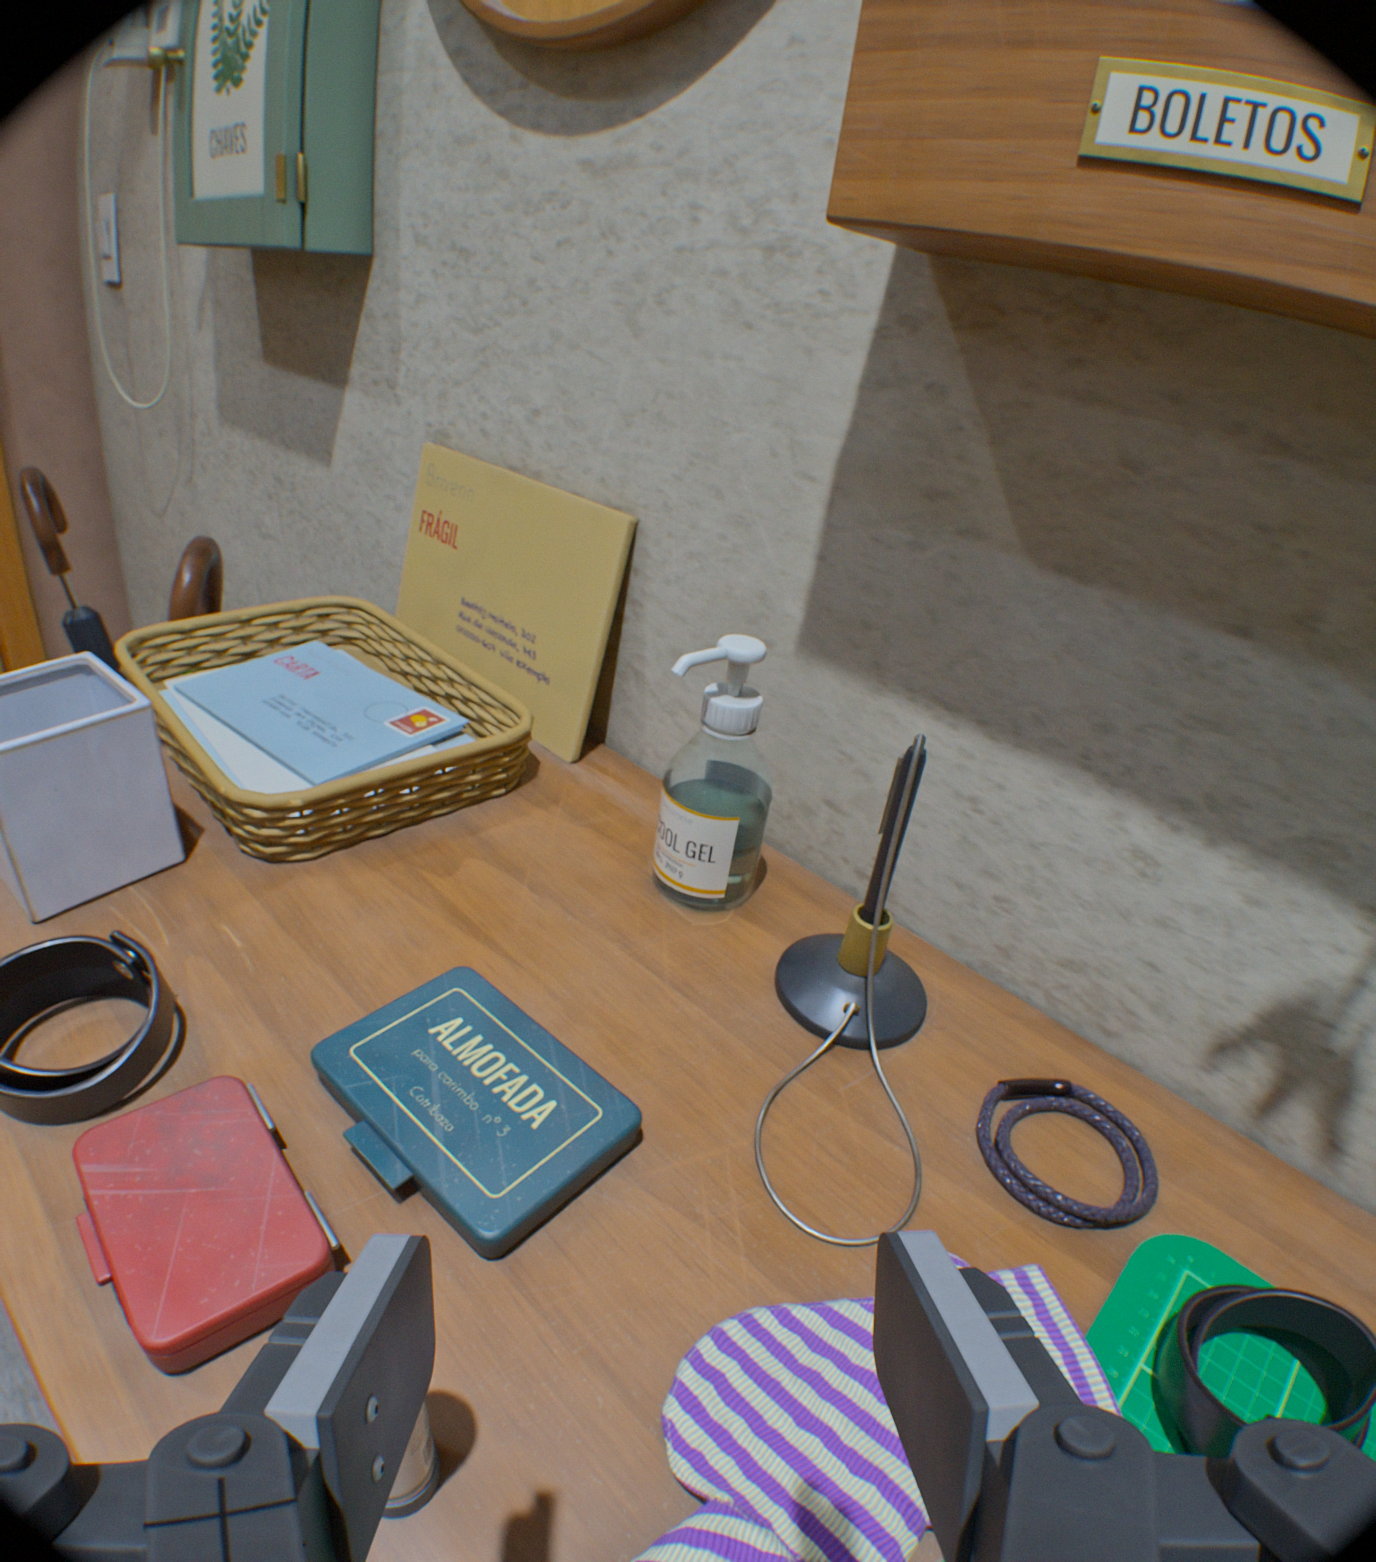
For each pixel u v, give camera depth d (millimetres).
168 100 784
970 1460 76
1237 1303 269
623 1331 268
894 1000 398
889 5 249
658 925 443
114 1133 274
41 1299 241
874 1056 379
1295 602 297
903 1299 100
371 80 543
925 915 462
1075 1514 60
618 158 435
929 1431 87
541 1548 211
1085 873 391
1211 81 199
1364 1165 337
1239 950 352
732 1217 309
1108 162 227
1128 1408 258
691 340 445
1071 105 227
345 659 621
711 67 380
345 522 769
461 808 510
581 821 515
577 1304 274
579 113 442
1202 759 339
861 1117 356
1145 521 325
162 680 585
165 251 847
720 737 415
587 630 541
